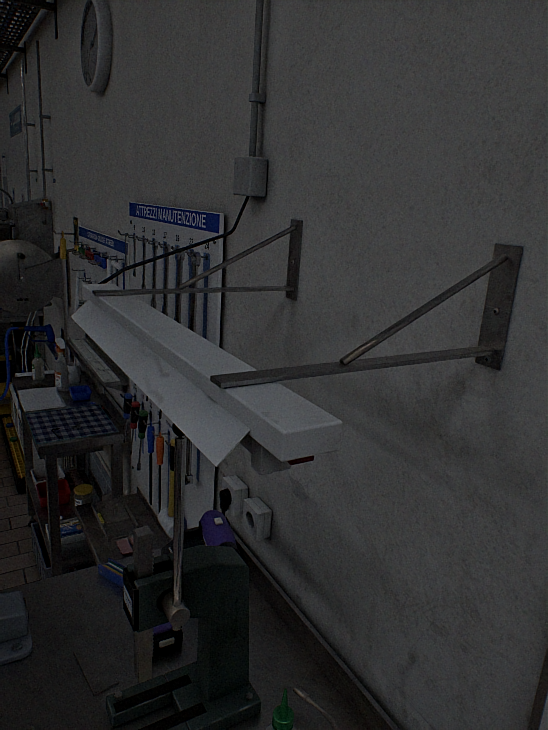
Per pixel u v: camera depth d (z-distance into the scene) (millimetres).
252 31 1197
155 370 668
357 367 607
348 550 1055
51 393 2661
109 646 1155
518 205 684
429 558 869
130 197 2057
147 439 1906
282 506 1262
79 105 2628
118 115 2099
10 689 1042
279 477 1262
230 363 609
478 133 725
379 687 1008
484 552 775
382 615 983
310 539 1170
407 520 906
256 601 1312
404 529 914
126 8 1911
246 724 1004
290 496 1227
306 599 1205
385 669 989
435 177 793
